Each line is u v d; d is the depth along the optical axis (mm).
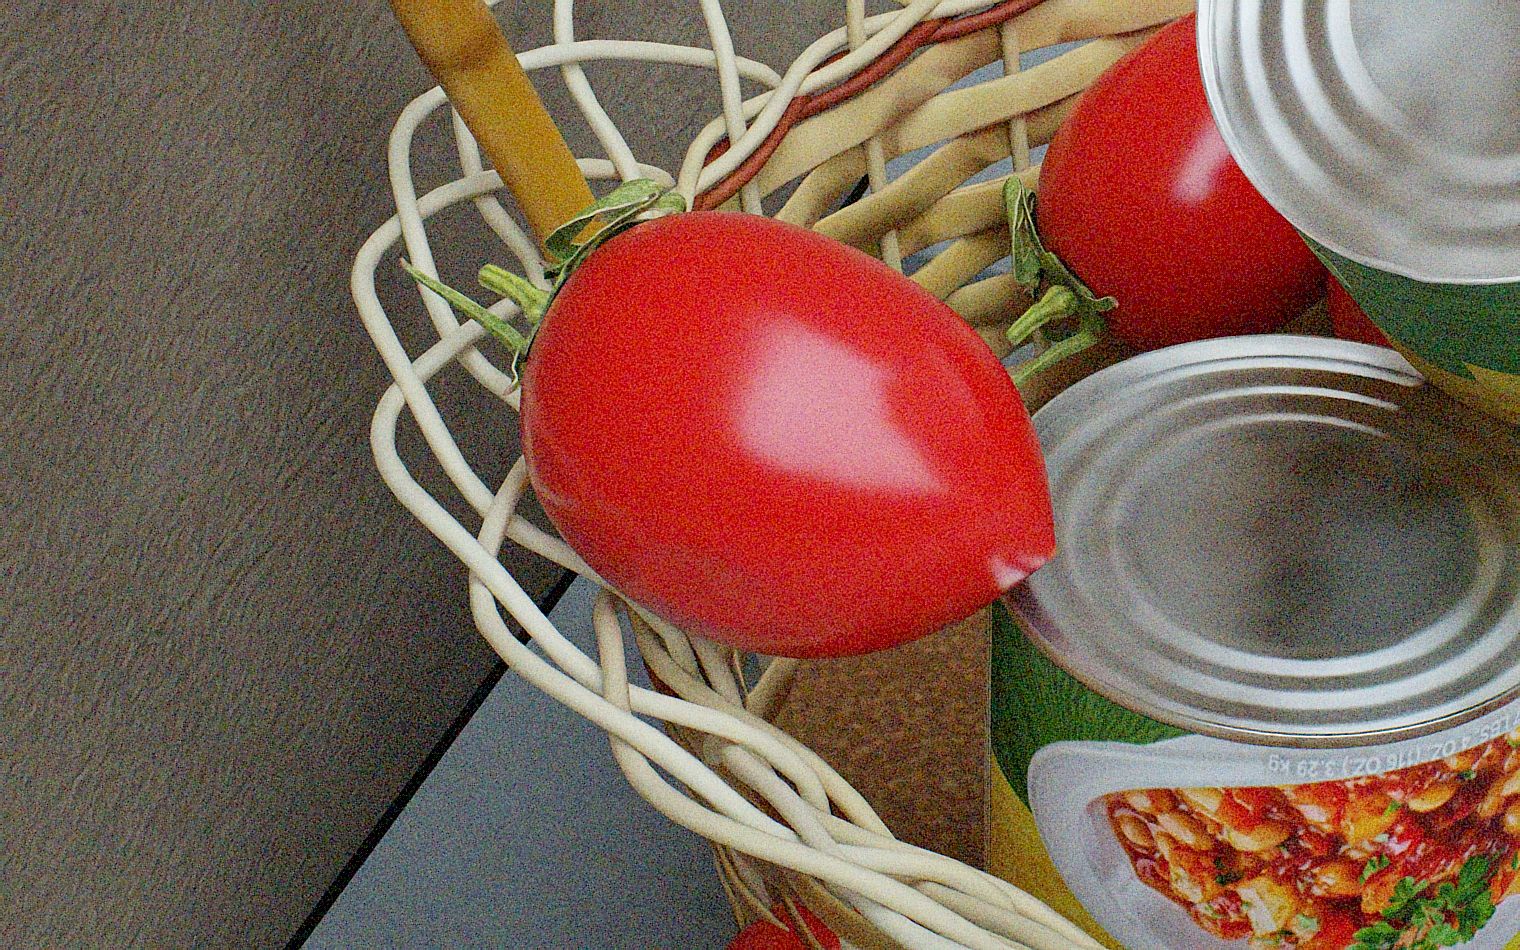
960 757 549
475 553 415
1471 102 423
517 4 555
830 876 373
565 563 440
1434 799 420
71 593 464
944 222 586
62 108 439
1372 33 431
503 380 466
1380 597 434
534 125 471
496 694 600
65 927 480
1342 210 422
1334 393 466
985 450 416
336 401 526
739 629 419
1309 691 419
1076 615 430
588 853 570
